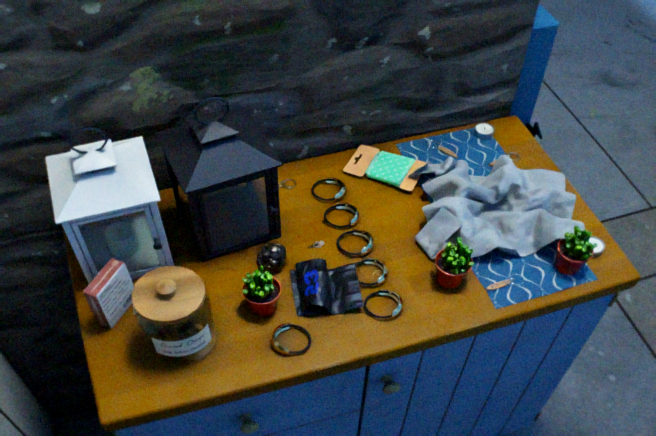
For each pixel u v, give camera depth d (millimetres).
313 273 1211
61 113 1170
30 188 1277
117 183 1084
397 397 1391
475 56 1360
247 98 1272
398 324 1183
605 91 2922
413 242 1296
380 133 1451
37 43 1053
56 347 1695
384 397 1370
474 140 1468
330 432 1433
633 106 2863
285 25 1173
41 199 1306
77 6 1027
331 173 1406
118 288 1143
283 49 1211
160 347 1085
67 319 1620
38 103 1139
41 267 1453
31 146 1203
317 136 1403
